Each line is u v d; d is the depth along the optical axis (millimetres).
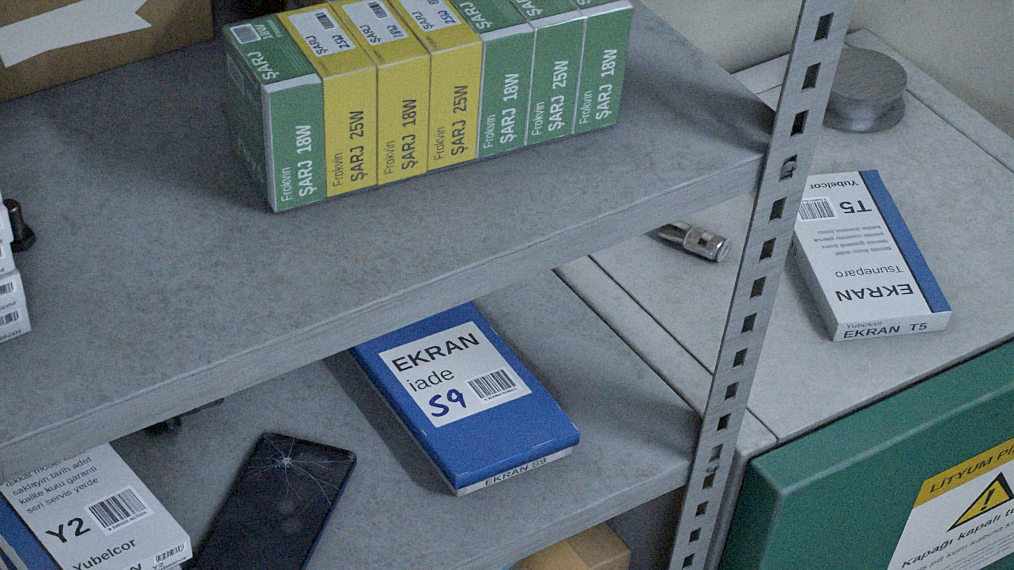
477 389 1365
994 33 1970
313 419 1379
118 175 1077
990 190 1646
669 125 1129
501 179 1088
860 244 1554
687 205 1111
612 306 1527
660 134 1123
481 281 1054
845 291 1515
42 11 1082
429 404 1353
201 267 1028
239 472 1341
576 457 1364
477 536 1310
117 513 1186
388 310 1027
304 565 1275
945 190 1644
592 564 1479
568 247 1076
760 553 1473
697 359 1491
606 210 1073
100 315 999
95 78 1138
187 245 1039
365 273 1030
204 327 996
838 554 1554
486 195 1078
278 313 1005
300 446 1349
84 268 1023
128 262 1028
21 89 1116
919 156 1675
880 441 1442
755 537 1467
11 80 1107
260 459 1339
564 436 1338
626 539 1668
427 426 1339
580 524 1347
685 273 1557
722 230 1596
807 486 1414
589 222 1069
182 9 1137
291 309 1008
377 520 1316
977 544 1725
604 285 1544
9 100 1119
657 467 1360
